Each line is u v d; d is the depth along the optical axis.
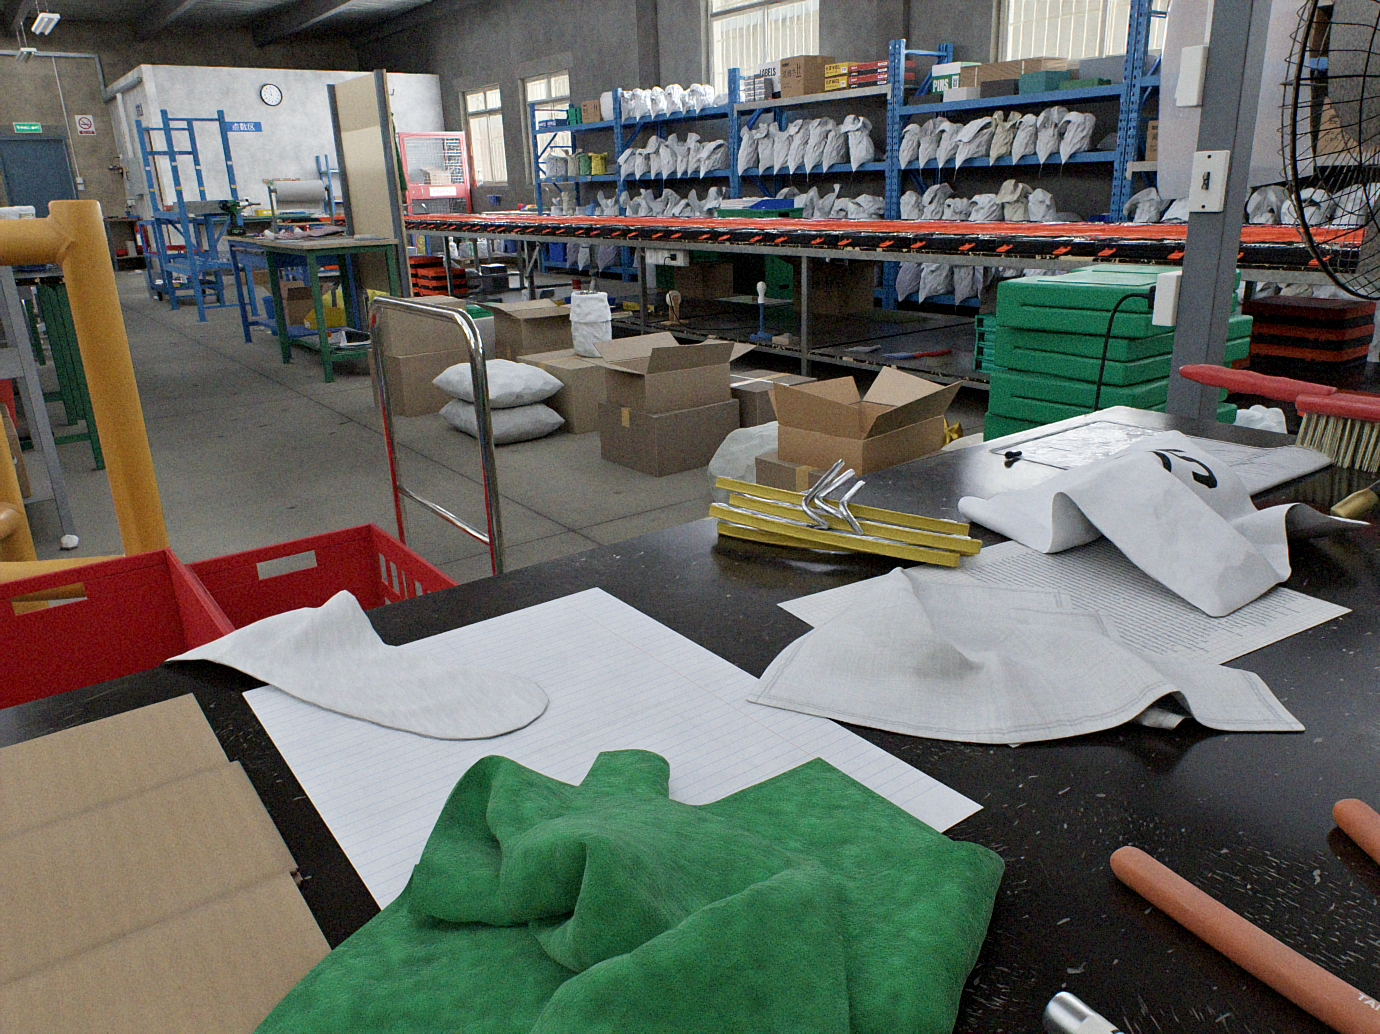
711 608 0.663
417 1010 0.338
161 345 7.658
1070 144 6.581
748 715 0.528
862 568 0.722
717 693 0.552
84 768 0.487
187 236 8.793
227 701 0.562
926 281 7.753
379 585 2.058
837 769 0.472
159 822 0.443
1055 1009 0.322
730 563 0.740
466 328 1.566
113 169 16.200
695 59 10.604
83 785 0.473
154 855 0.421
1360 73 1.706
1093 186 7.302
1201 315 1.603
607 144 12.291
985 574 0.702
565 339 5.312
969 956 0.338
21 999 0.347
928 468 0.961
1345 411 0.913
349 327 6.834
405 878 0.412
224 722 0.540
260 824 0.439
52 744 0.510
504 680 0.569
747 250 5.335
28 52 13.858
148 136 14.588
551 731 0.519
